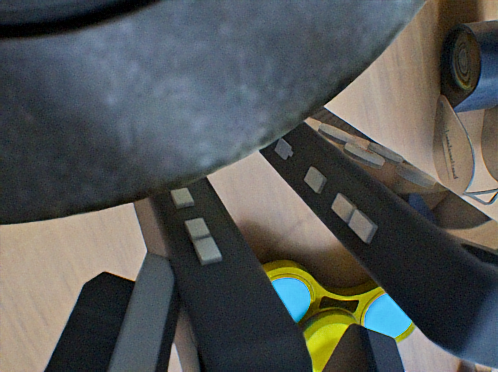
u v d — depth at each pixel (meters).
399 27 0.095
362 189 0.110
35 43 0.082
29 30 0.087
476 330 0.084
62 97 0.086
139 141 0.091
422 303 0.089
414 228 0.095
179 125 0.091
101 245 0.200
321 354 0.221
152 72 0.088
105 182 0.091
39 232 0.193
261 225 0.212
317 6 0.091
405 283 0.093
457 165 0.206
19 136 0.086
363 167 0.117
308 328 0.215
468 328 0.084
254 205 0.209
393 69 0.206
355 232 0.107
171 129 0.091
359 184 0.112
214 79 0.090
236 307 0.086
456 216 0.110
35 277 0.198
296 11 0.090
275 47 0.091
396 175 0.125
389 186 0.110
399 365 0.100
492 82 0.192
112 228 0.199
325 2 0.091
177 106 0.090
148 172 0.093
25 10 0.082
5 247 0.192
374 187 0.108
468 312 0.083
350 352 0.105
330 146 0.126
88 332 0.087
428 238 0.092
